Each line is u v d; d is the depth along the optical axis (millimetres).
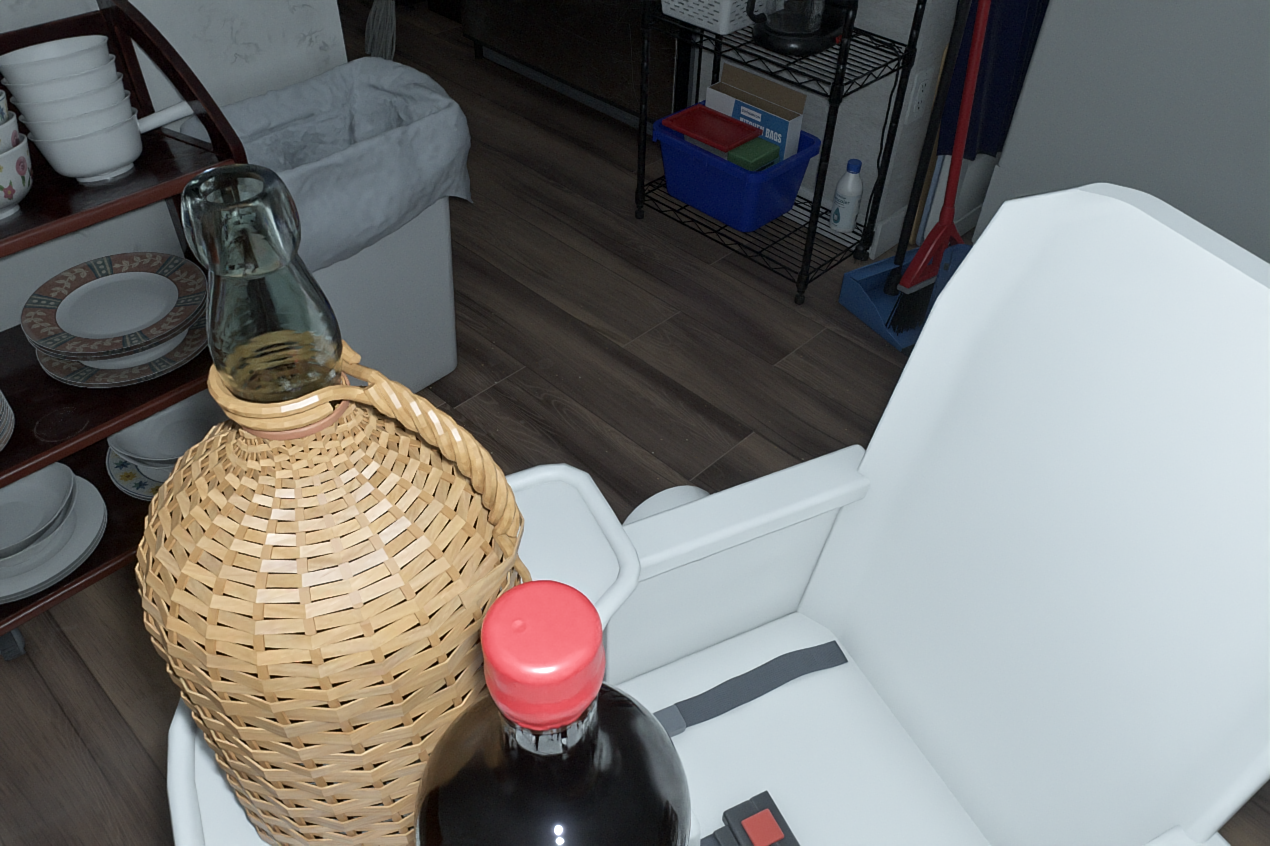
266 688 368
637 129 2816
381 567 373
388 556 372
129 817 1284
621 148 2726
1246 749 514
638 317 2138
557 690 290
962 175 2224
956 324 653
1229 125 1780
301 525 366
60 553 1463
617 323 2119
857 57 2114
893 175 2209
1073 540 604
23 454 1312
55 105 1212
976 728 707
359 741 398
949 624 715
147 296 1470
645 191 2550
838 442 1858
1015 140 2085
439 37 3284
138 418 1388
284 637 362
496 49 2947
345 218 1527
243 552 365
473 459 377
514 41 2866
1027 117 2042
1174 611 549
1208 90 1776
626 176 2607
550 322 2115
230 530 370
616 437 1851
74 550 1463
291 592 363
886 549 766
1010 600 658
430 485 397
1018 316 614
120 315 1433
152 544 389
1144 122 1882
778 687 806
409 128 1554
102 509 1521
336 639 365
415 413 363
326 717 382
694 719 779
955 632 711
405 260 1714
